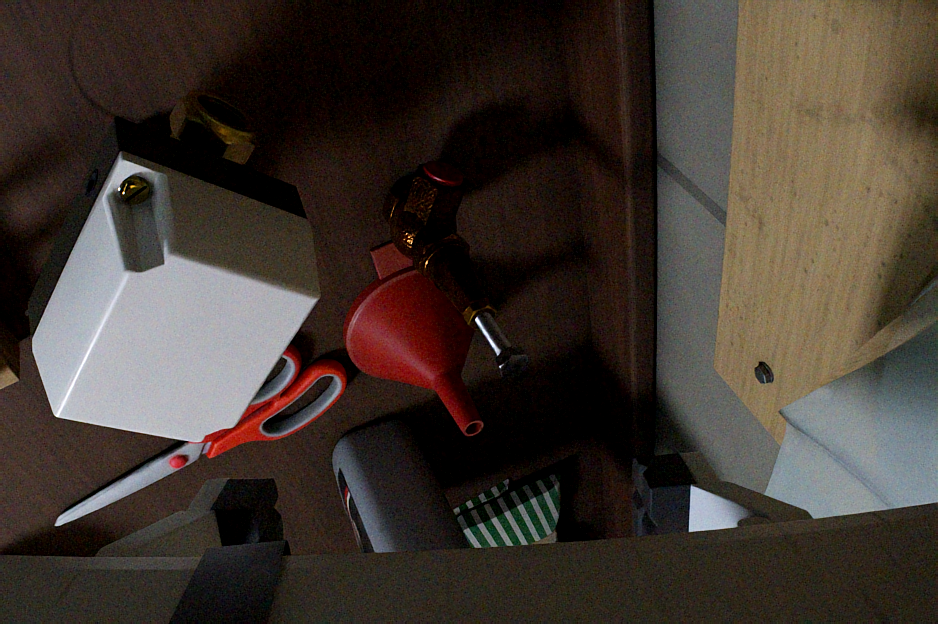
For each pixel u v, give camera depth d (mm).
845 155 245
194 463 503
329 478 569
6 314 380
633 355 520
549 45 413
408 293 463
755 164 297
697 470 157
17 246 360
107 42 320
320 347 484
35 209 353
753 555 110
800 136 263
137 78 336
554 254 516
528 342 562
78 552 512
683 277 447
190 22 330
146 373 254
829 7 222
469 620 102
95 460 466
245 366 269
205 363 261
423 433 580
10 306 378
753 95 279
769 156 286
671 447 581
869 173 237
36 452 443
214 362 263
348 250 446
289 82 368
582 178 472
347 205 426
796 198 280
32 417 426
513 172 459
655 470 159
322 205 420
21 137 329
